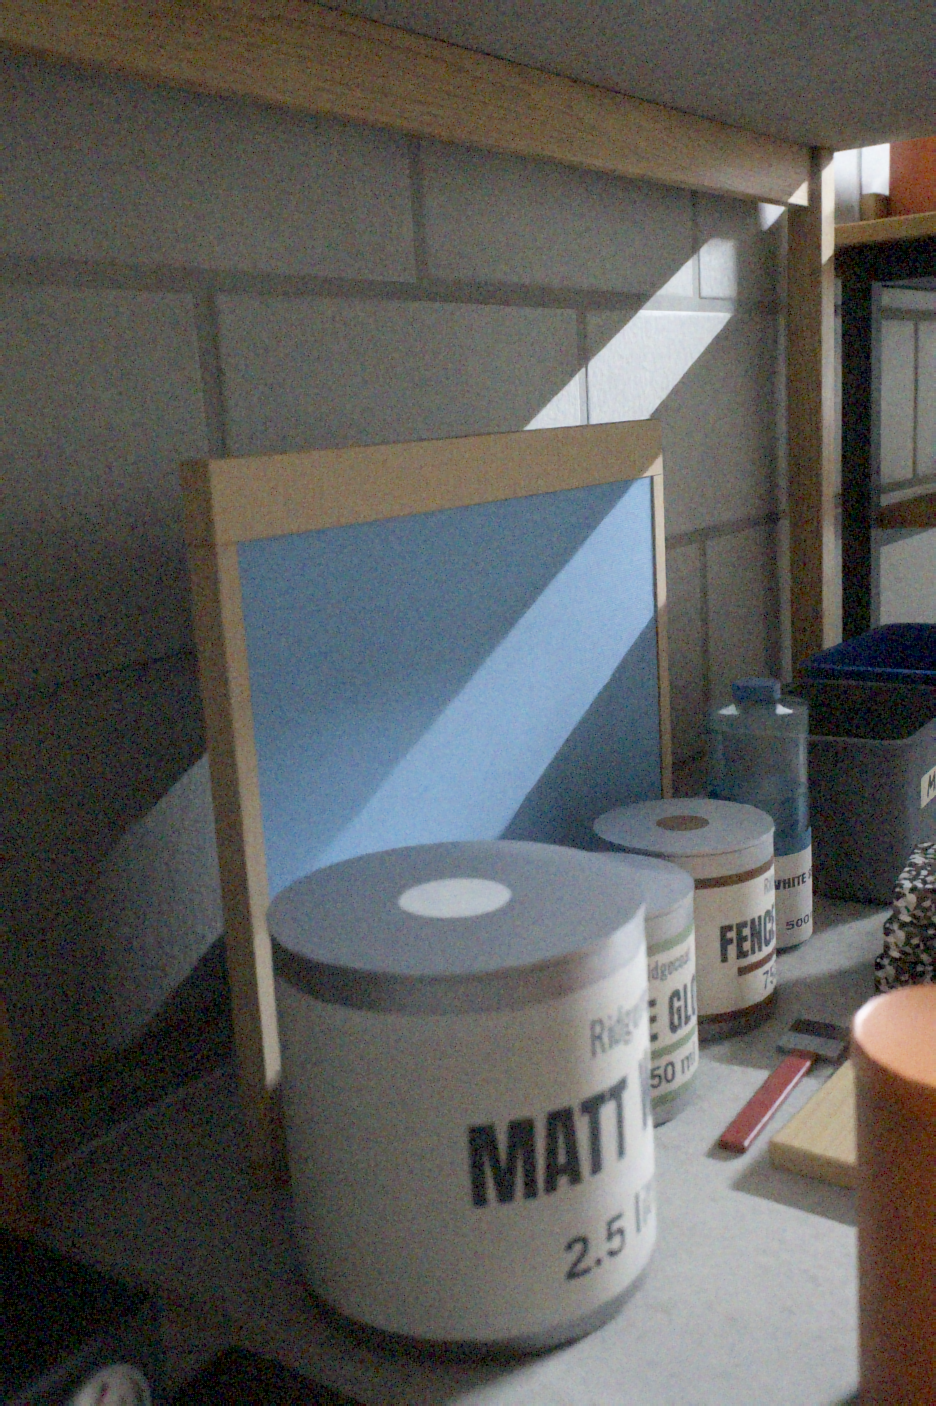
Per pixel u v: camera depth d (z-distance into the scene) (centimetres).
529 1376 58.2
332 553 73.2
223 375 85.9
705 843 85.3
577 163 109.5
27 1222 70.7
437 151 102.0
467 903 62.9
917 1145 48.0
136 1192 73.9
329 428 94.2
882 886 106.9
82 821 79.2
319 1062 58.9
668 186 131.0
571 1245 59.1
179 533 83.7
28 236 73.8
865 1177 51.0
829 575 155.2
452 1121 56.8
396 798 79.1
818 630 155.1
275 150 88.3
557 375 117.4
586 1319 60.1
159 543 82.5
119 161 78.3
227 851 69.7
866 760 105.5
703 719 145.4
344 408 95.3
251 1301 64.2
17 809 75.5
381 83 88.6
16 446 74.0
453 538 81.9
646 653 102.7
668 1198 70.3
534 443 88.0
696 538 141.2
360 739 76.1
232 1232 69.7
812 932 103.1
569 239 117.5
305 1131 60.8
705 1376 57.6
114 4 71.3
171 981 85.6
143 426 81.0
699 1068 83.4
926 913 89.5
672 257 132.7
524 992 56.2
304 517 70.9
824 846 108.7
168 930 85.1
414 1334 59.2
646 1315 61.6
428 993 55.8
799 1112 74.8
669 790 106.9
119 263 79.0
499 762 87.6
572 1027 57.4
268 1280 65.7
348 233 94.5
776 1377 57.3
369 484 75.0
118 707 80.8
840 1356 58.4
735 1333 60.1
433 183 101.8
